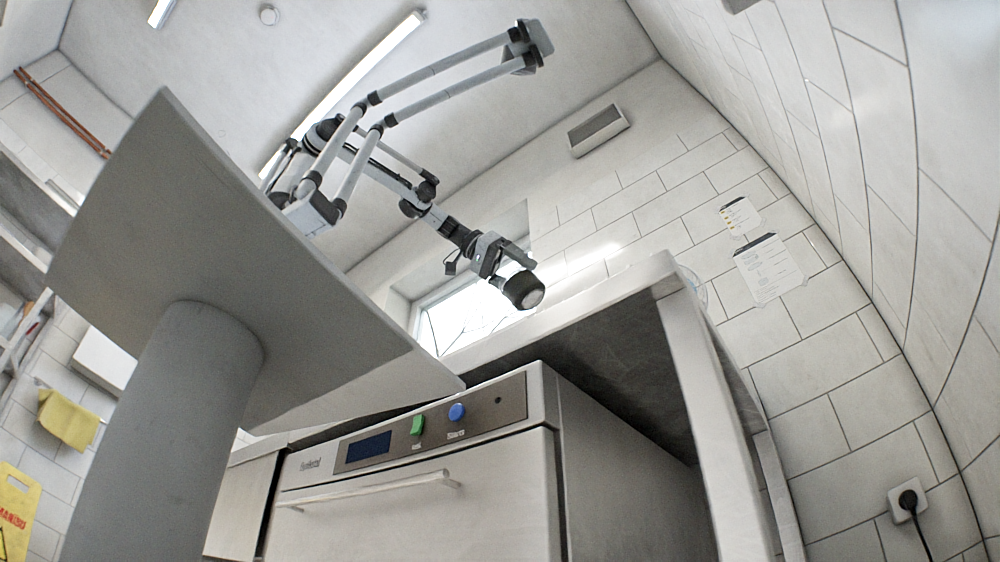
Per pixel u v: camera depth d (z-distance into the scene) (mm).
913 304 536
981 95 197
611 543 416
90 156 1862
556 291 1547
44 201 1292
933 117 288
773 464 698
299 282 381
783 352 875
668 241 1331
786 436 759
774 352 891
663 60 2046
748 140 1308
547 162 2174
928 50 241
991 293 284
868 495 562
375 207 2801
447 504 442
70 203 1425
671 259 453
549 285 1592
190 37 1903
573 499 404
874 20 300
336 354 460
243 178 307
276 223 332
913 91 302
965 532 370
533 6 1926
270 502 773
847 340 773
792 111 736
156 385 323
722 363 566
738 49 831
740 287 1058
